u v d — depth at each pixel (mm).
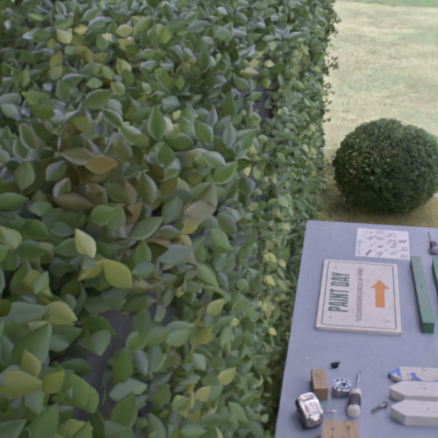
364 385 2147
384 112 7345
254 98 1293
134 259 727
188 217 932
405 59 9681
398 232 3119
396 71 9066
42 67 1337
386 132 4930
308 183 3104
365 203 4911
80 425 598
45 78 1319
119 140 770
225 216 896
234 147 1012
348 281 2680
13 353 534
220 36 1388
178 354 966
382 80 8630
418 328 2445
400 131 4869
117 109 799
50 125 772
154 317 887
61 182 739
